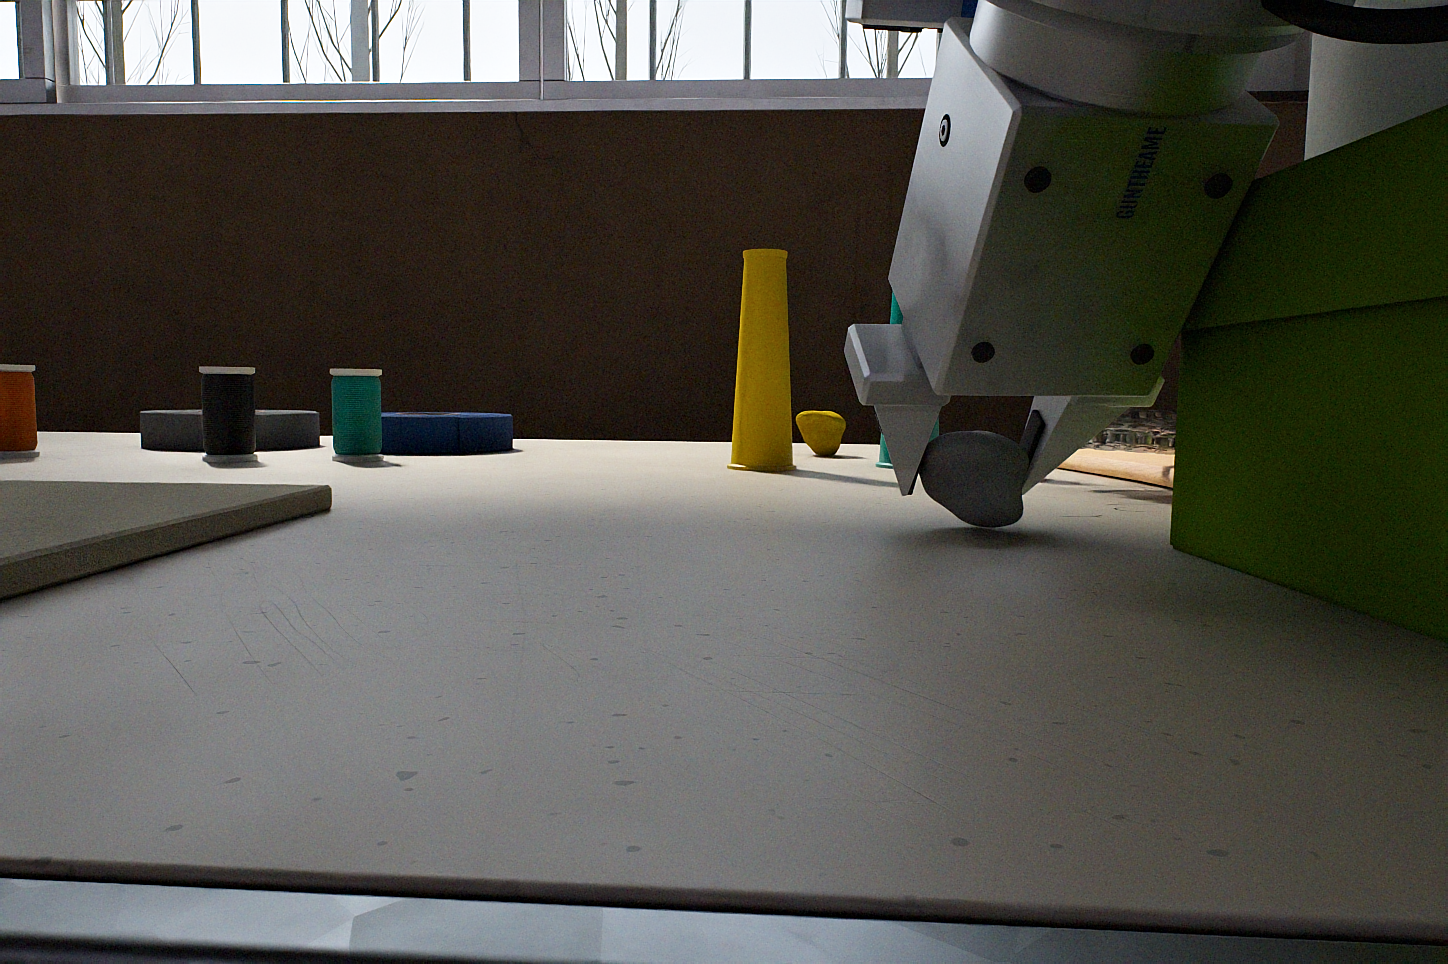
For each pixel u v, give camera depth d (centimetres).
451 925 8.3
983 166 23.5
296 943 8.0
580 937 8.1
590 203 141.6
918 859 9.5
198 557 25.5
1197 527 27.3
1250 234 24.1
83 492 32.4
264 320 146.5
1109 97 21.6
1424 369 18.6
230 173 144.8
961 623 19.2
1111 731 13.1
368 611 19.6
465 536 29.7
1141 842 9.9
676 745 12.4
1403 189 18.7
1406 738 13.0
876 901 8.7
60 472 49.3
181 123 144.6
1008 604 21.0
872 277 139.9
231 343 147.1
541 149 141.4
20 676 15.0
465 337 144.7
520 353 144.3
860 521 34.2
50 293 148.3
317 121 143.2
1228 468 25.7
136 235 146.6
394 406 146.3
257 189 144.7
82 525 24.8
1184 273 25.0
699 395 143.1
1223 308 25.3
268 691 14.4
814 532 31.4
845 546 28.6
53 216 147.2
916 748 12.4
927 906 8.7
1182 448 28.3
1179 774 11.7
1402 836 10.1
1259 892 8.9
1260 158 22.9
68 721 13.0
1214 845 9.8
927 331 27.6
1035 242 24.0
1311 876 9.2
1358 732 13.2
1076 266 24.6
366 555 26.1
